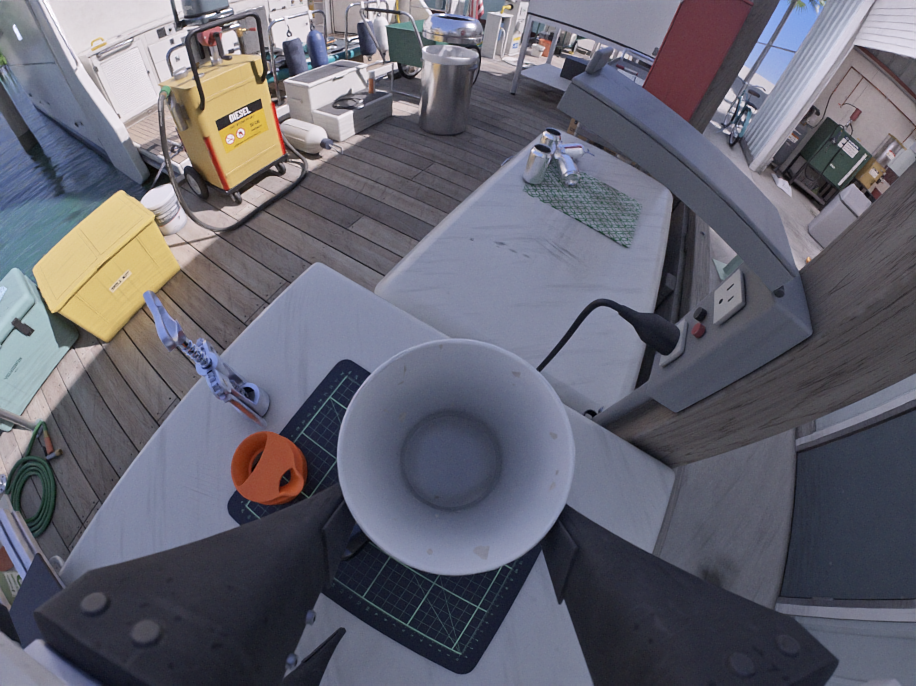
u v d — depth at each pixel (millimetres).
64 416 948
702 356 237
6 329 733
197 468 292
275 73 2094
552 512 82
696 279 1612
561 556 74
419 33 2027
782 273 148
